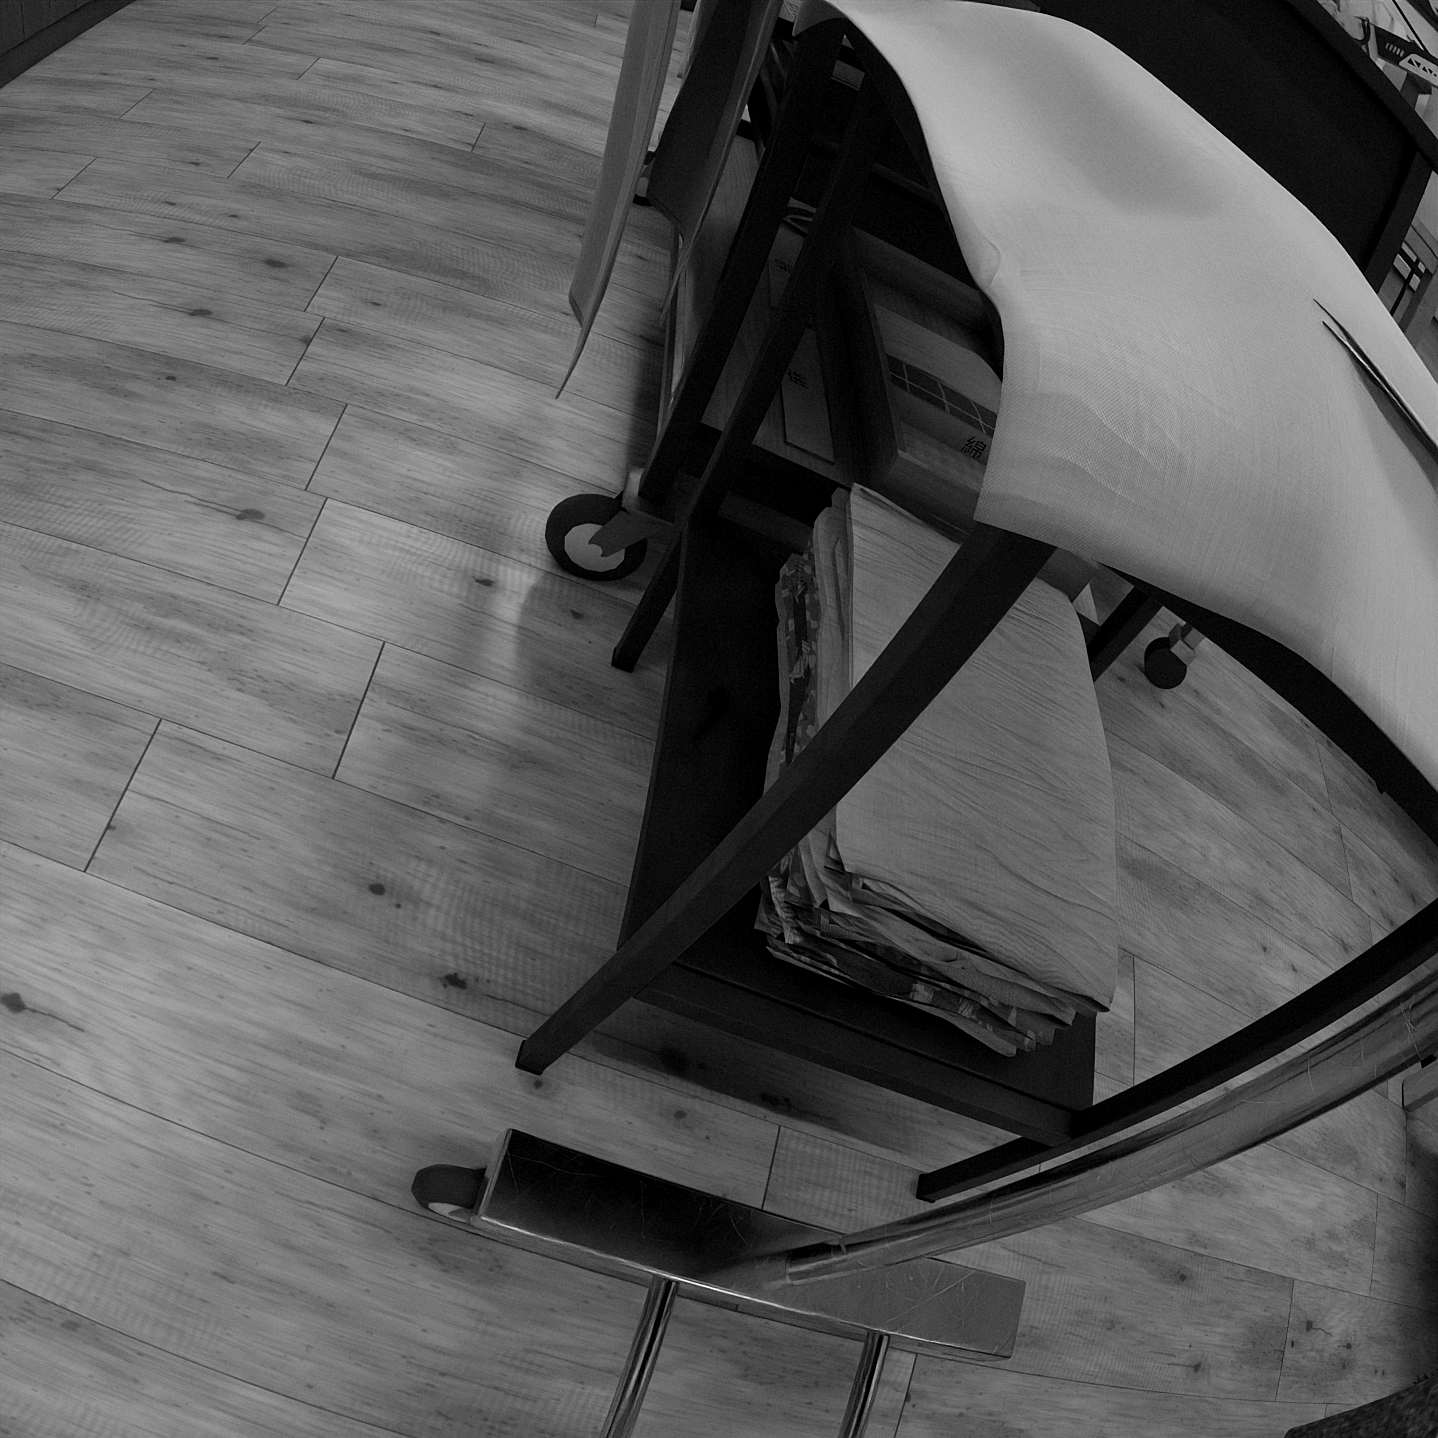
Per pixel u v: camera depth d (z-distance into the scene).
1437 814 0.148
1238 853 0.758
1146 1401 0.487
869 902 0.445
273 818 0.816
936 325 0.902
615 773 0.830
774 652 0.647
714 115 0.679
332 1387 0.606
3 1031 0.735
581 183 1.357
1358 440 0.125
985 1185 0.628
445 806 0.818
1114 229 0.168
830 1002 0.521
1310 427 0.126
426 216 1.273
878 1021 0.513
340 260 1.206
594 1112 0.692
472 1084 0.708
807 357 0.840
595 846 0.798
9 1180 0.682
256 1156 0.688
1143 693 0.875
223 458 1.015
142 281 1.180
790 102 0.475
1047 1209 0.296
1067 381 0.163
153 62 1.575
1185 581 0.164
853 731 0.319
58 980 0.754
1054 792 0.462
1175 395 0.146
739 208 1.006
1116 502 0.164
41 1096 0.711
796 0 0.799
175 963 0.759
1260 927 0.707
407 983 0.747
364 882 0.788
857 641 0.516
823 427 0.785
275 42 1.637
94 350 1.109
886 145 0.570
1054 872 0.436
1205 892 0.738
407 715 0.861
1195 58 0.245
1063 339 0.163
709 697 0.623
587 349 1.122
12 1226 0.666
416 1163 0.681
